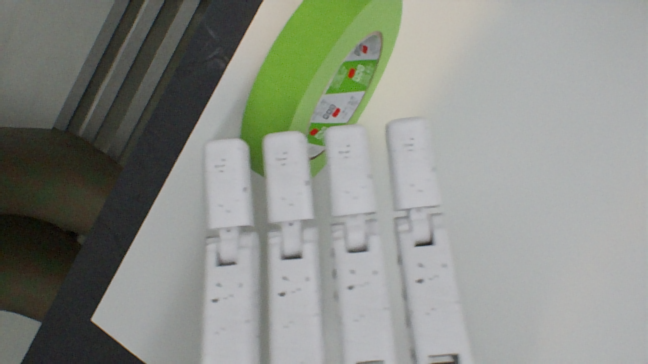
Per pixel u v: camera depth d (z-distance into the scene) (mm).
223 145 143
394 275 307
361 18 204
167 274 346
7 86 654
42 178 548
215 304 131
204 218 339
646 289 273
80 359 364
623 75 276
